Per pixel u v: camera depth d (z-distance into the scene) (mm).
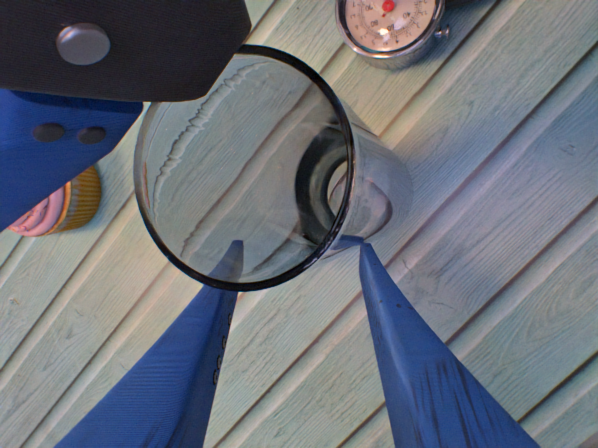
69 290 331
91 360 326
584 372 231
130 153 313
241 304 289
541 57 235
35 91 58
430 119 252
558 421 235
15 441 350
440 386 90
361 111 264
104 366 323
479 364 246
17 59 51
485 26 243
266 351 285
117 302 318
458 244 249
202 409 97
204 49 67
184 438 82
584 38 229
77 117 73
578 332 232
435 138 251
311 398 276
